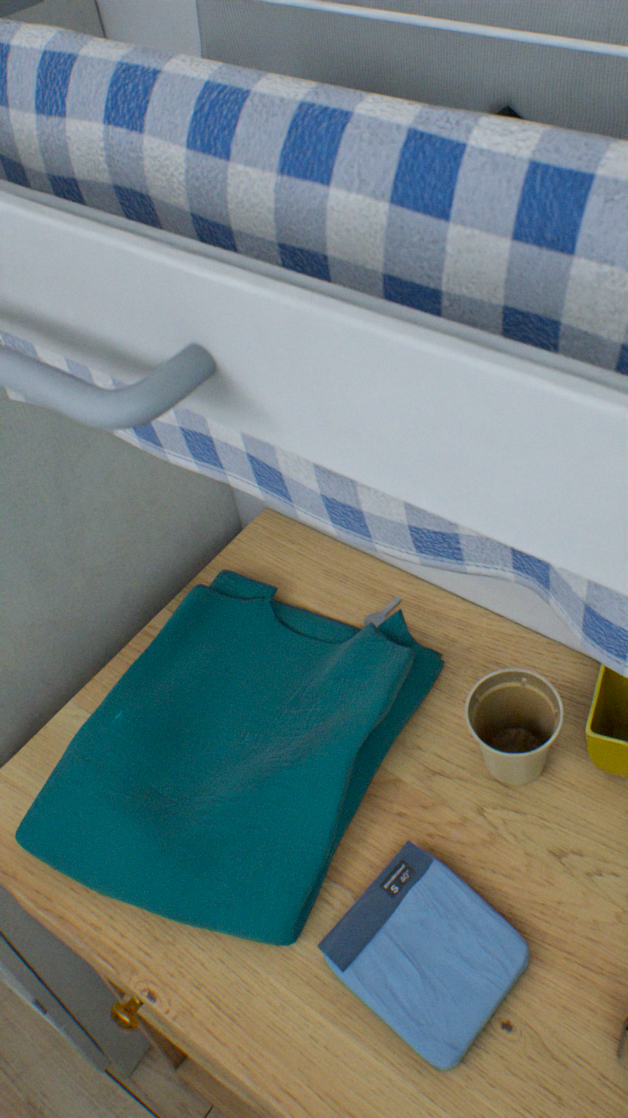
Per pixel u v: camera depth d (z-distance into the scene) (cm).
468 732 97.9
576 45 40.3
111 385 54.5
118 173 41.5
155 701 97.3
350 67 57.8
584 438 20.5
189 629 104.3
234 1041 77.8
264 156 36.6
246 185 37.4
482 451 22.6
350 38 56.6
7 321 32.5
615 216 30.7
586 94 50.1
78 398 25.3
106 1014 140.7
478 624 108.2
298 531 120.9
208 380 27.5
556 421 20.6
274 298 23.6
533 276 33.5
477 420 22.0
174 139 38.9
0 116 45.4
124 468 108.6
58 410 25.8
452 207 33.7
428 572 112.7
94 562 109.2
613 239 31.0
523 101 52.0
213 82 37.9
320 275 37.9
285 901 83.4
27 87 43.2
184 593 114.3
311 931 84.0
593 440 20.3
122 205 42.9
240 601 109.0
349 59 57.4
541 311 34.3
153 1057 153.8
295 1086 75.2
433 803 92.3
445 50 53.5
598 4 47.8
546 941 82.2
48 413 96.8
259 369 25.8
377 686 96.7
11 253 29.6
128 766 92.2
